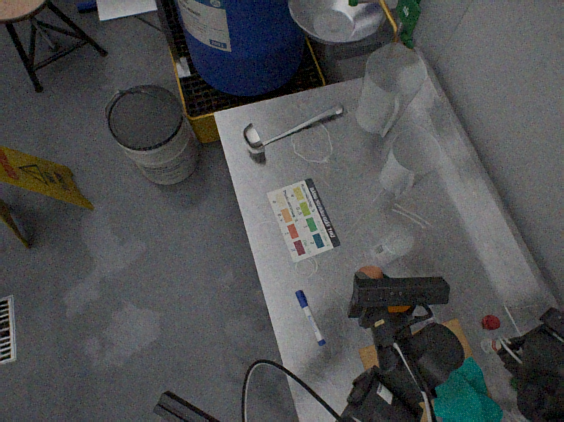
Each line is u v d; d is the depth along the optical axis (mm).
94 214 1888
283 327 866
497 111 908
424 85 1056
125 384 1626
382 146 1037
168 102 1661
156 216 1892
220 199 1932
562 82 725
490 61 887
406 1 961
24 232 1847
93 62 2210
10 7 1739
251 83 1727
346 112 1073
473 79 959
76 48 2100
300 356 846
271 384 1640
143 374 1641
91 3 2291
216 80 1754
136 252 1826
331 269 916
